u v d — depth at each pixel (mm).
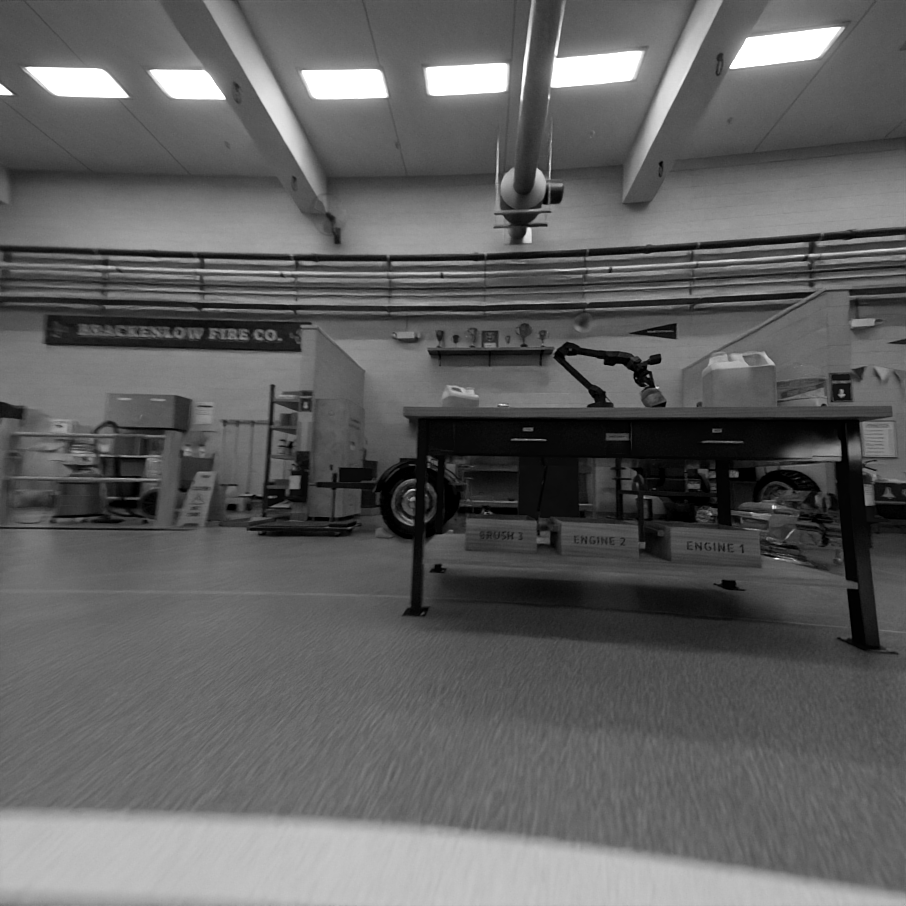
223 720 804
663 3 4486
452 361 6376
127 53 5189
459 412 1406
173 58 5196
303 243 6755
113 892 494
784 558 2521
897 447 5775
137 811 603
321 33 4807
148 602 1546
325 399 4643
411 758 695
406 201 6686
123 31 4957
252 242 6821
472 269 6494
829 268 6070
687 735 791
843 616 1609
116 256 6966
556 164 6427
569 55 4924
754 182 6270
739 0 3953
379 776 655
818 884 525
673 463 1630
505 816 588
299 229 6782
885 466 5763
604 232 6380
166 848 545
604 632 1287
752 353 1494
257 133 5388
